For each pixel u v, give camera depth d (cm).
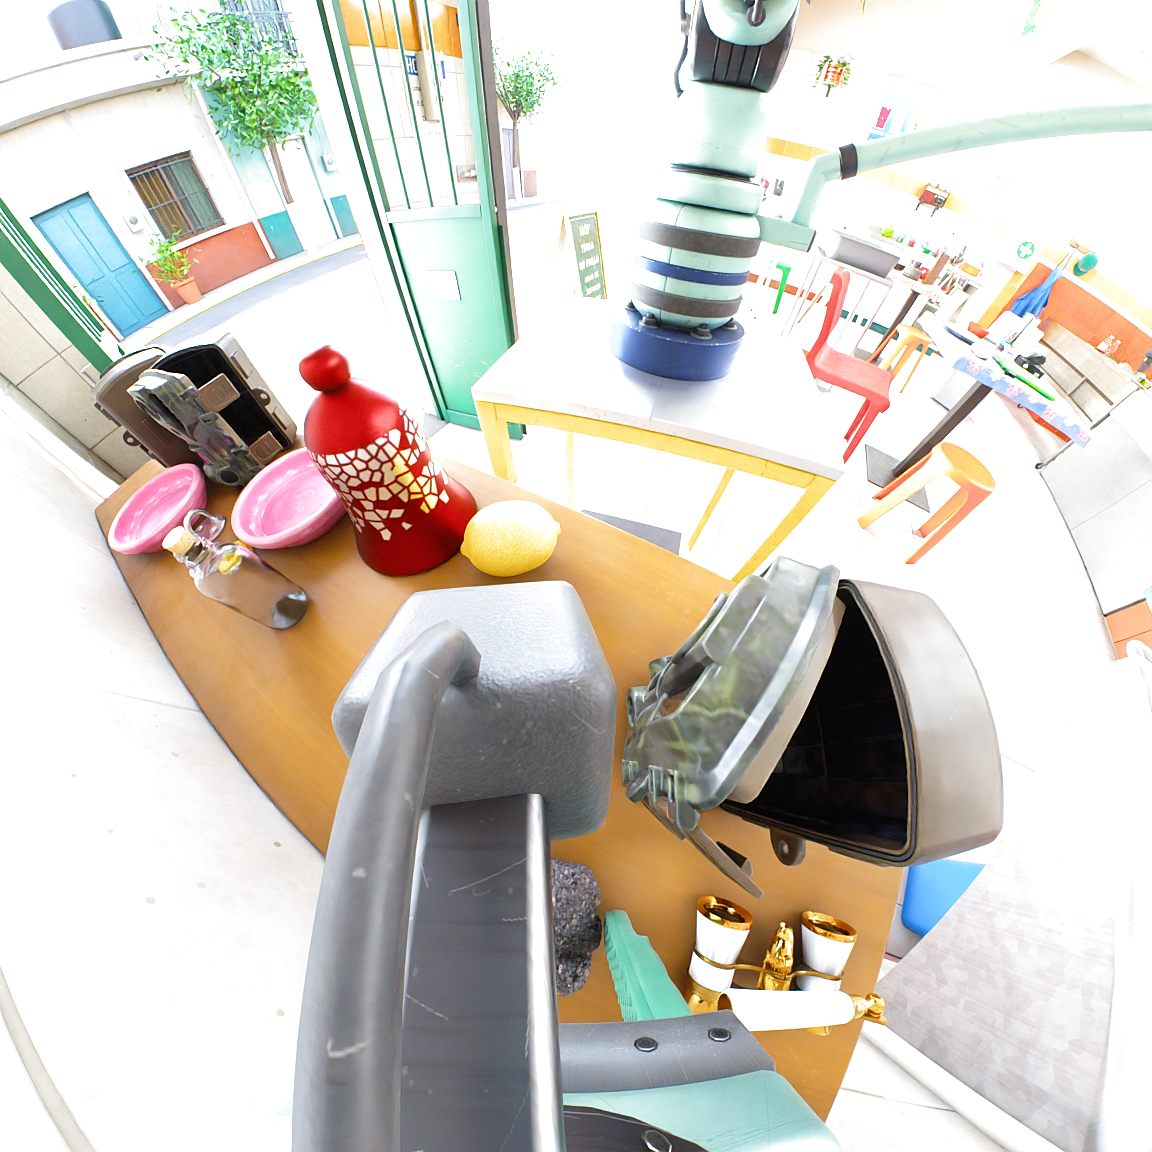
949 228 200.8
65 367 36.8
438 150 80.0
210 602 22.0
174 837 9.2
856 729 12.1
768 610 8.4
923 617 8.5
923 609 8.8
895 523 137.8
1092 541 130.9
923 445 134.8
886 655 7.8
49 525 17.4
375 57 42.7
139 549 21.9
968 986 16.6
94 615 15.7
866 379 124.2
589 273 183.9
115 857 6.6
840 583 10.0
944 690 7.1
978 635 108.5
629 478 142.7
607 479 141.9
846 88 156.7
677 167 21.5
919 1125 8.0
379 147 66.1
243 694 18.7
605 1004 12.0
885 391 119.7
